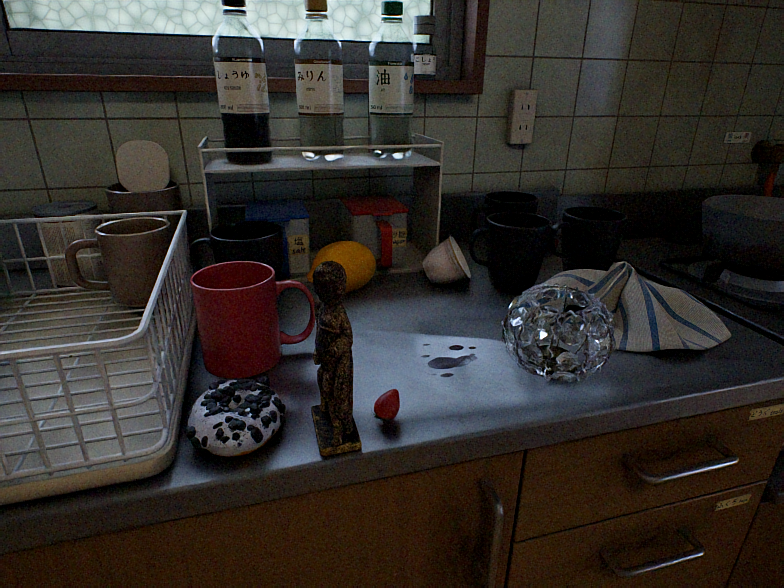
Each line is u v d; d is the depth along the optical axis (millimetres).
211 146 783
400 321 616
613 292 610
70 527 347
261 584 433
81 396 456
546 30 859
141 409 440
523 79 881
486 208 814
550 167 964
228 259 595
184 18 770
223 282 528
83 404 445
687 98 989
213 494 370
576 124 943
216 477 371
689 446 528
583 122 946
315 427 415
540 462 472
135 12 750
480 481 457
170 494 360
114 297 585
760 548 660
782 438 572
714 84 994
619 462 505
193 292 472
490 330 597
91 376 450
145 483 365
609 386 490
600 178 1005
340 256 657
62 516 342
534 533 512
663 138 1009
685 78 970
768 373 517
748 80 1012
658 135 1003
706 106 1008
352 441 399
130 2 744
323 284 348
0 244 738
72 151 734
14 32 711
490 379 499
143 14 754
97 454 387
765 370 522
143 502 356
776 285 720
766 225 663
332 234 874
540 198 962
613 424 465
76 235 662
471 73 855
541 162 954
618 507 535
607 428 465
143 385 443
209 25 782
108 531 357
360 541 446
